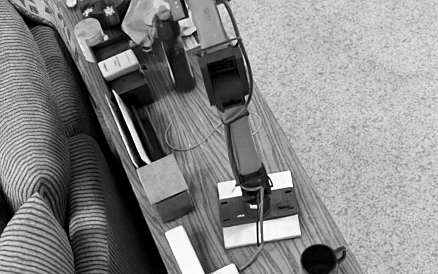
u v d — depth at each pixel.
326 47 2.947
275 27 3.003
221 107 1.483
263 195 1.676
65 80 2.050
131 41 2.046
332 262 1.689
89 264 1.782
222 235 1.771
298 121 2.791
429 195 2.638
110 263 1.815
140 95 1.898
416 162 2.698
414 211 2.611
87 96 2.427
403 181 2.665
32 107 1.778
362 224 2.594
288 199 1.782
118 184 2.167
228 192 1.806
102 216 1.854
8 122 1.740
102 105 1.953
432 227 2.582
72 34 2.075
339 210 2.620
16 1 2.070
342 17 3.017
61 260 1.624
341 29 2.988
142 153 1.769
